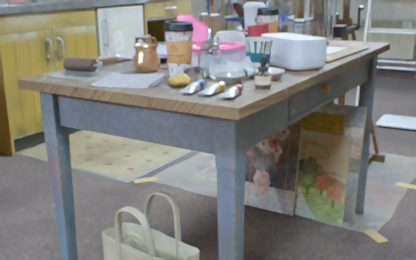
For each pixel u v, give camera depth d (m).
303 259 1.969
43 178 2.846
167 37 1.481
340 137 2.198
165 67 1.673
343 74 1.872
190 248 1.488
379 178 2.736
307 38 1.588
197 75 1.424
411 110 4.099
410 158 3.024
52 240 2.158
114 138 3.538
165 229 2.231
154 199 2.540
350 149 2.188
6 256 2.039
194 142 1.309
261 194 2.400
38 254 2.049
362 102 2.195
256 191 2.413
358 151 2.202
